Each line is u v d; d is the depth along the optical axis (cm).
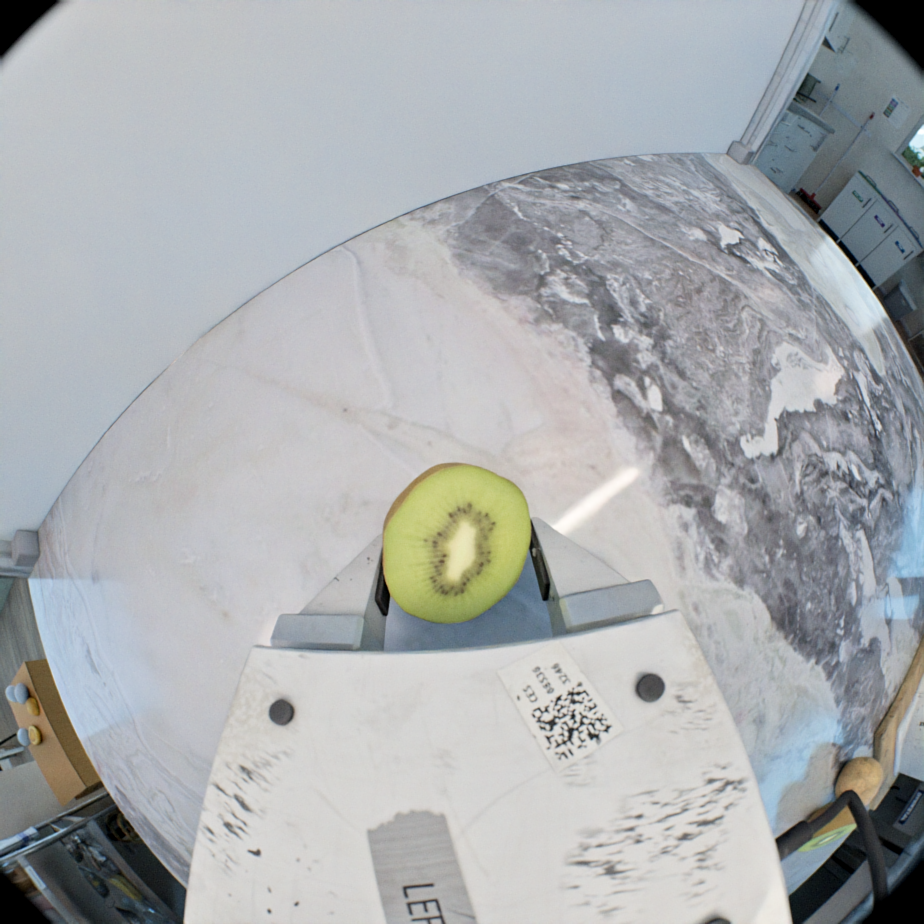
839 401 14.6
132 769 10.5
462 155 16.4
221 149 8.7
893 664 8.7
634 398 15.2
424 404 15.6
